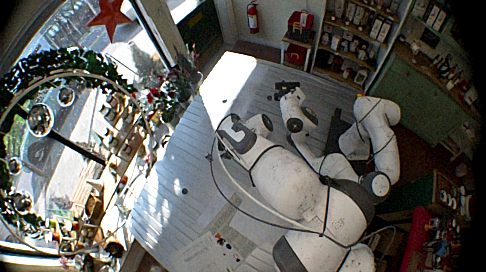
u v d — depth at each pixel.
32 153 2.443
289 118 0.618
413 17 0.674
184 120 1.180
